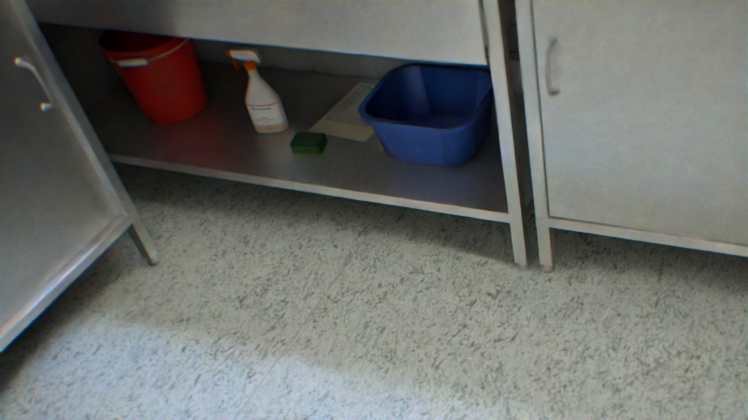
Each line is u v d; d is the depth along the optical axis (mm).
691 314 2196
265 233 2653
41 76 2101
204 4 2110
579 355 2145
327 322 2340
